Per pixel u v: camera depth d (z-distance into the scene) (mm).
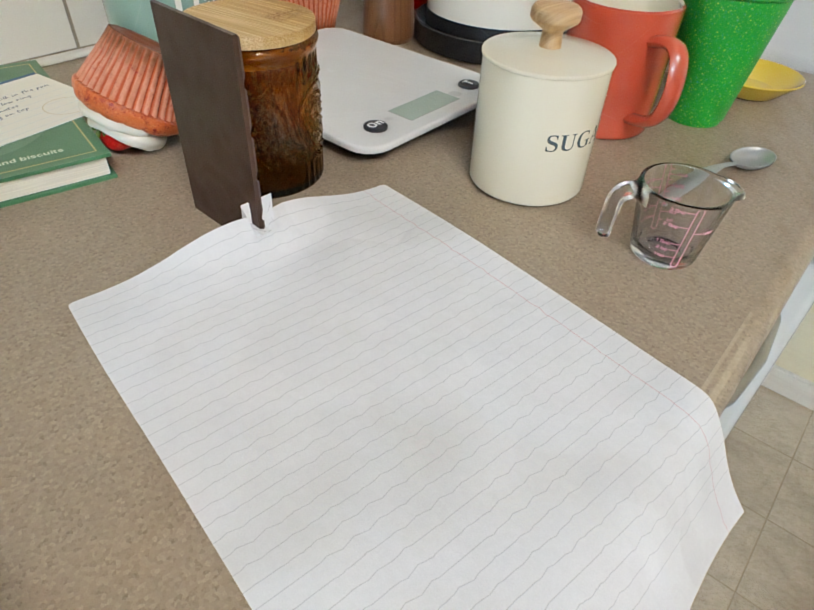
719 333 309
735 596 1118
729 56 454
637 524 228
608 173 435
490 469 241
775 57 653
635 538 225
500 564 211
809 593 1129
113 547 210
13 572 202
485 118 375
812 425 1437
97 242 345
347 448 245
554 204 396
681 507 246
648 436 255
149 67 382
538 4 346
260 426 251
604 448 250
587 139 372
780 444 1390
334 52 551
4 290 310
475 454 246
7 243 340
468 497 231
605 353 294
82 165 386
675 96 417
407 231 366
